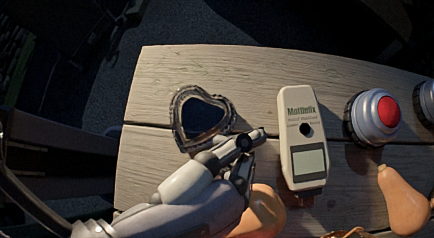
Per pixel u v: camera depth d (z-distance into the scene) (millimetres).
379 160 228
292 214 226
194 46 298
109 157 758
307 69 272
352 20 1000
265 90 270
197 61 291
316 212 223
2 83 1362
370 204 214
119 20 1306
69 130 525
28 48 1564
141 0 1294
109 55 1298
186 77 286
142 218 88
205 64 288
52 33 850
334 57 272
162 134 269
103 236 68
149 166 259
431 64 815
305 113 230
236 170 129
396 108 185
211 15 1281
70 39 1004
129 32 1330
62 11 830
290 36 1183
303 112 230
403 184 180
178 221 92
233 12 1271
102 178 705
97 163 676
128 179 257
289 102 235
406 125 233
